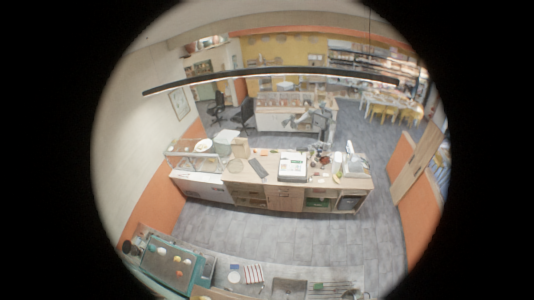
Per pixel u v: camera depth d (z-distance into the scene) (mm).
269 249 2409
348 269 1328
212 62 6009
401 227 2207
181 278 1017
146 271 1008
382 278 1692
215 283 1342
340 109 5363
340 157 2129
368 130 4392
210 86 6418
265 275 1409
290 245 2427
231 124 5199
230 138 3172
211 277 1343
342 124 4687
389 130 4332
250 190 2538
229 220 2847
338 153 2187
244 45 5369
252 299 954
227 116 5630
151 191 2241
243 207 3031
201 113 6119
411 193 2107
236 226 2753
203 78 1375
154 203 2292
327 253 2240
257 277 1373
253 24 1838
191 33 1957
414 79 4413
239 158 2673
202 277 1209
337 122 4780
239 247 2462
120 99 1486
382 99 4311
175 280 994
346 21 1557
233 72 1308
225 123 5291
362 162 2219
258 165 2504
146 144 2122
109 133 1393
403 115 4559
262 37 5059
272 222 2764
